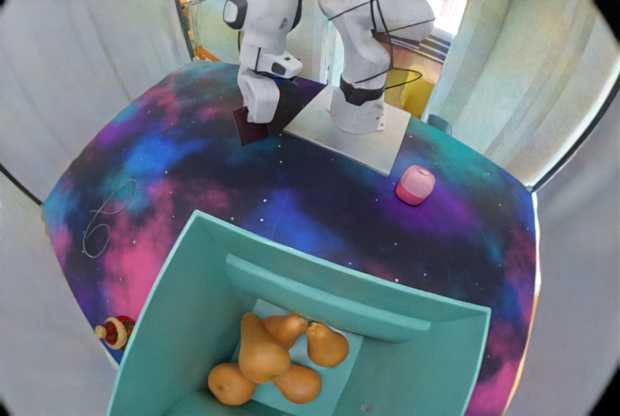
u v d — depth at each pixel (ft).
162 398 0.416
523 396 0.581
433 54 6.704
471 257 1.354
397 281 1.306
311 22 3.986
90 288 1.200
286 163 1.782
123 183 1.710
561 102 0.904
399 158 1.822
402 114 2.082
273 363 0.707
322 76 5.244
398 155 1.840
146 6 1.710
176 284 0.436
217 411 0.573
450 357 0.372
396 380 0.548
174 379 0.481
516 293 1.155
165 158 1.849
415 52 7.177
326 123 1.964
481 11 1.940
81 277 1.234
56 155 1.656
